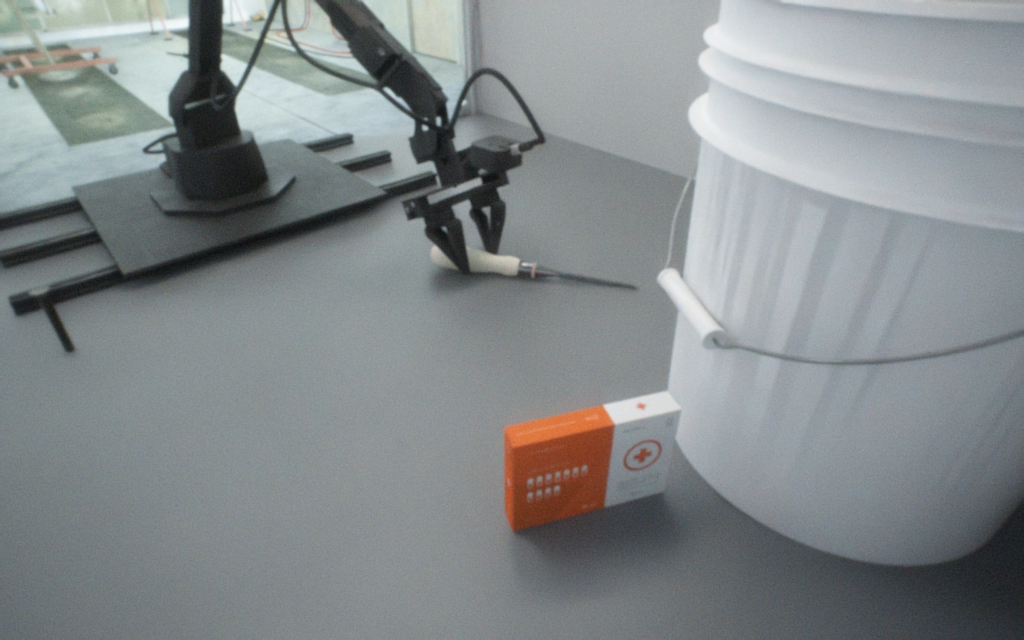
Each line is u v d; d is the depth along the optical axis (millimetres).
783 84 309
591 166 1081
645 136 1062
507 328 656
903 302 306
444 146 701
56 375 600
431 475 484
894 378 329
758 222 350
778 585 400
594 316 673
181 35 6967
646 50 997
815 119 299
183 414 549
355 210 932
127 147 3468
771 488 419
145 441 521
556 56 1157
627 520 445
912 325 310
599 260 783
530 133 1253
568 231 857
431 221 707
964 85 250
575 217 897
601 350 620
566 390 569
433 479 480
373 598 397
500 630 378
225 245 789
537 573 410
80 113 4107
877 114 274
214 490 475
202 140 867
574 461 415
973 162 261
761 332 374
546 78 1198
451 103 4188
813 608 387
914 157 273
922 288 298
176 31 7262
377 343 637
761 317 370
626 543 429
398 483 478
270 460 500
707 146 397
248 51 6019
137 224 839
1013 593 393
